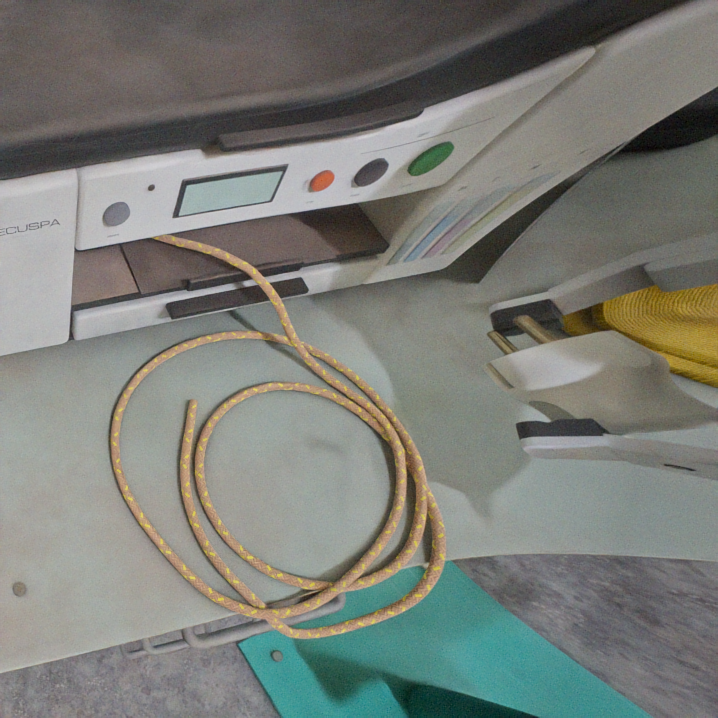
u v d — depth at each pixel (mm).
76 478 327
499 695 890
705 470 255
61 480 327
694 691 931
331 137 255
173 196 267
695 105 426
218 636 360
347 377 357
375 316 382
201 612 287
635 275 291
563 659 920
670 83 292
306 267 355
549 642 939
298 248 348
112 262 349
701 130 430
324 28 251
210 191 268
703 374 349
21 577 299
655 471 323
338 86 232
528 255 404
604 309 360
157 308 350
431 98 250
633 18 256
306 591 290
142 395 355
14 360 372
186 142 239
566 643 941
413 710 862
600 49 265
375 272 374
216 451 334
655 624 965
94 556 304
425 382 353
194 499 319
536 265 399
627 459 265
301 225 358
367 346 369
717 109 424
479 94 261
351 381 355
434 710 830
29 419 349
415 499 314
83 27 260
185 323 383
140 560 302
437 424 338
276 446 334
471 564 989
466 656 910
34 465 332
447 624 930
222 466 328
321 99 233
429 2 248
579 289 293
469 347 366
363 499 315
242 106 229
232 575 288
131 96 229
